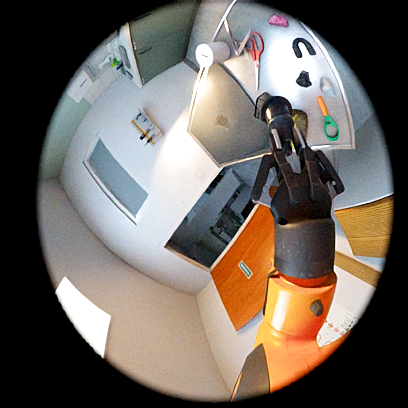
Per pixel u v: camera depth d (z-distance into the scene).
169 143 0.989
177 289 1.316
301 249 0.060
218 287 1.174
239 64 0.209
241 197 2.926
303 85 0.103
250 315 0.661
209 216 2.872
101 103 0.477
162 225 1.105
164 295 1.048
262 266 0.960
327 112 0.128
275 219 0.099
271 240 1.080
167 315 0.796
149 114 0.826
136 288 0.799
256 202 0.121
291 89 0.176
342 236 0.479
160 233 1.107
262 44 0.098
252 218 1.566
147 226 1.034
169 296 1.096
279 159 0.104
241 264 1.182
